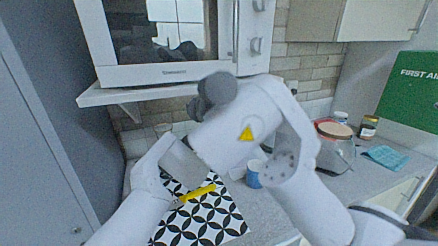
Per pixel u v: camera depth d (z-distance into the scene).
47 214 0.410
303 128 0.197
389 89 0.900
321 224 0.220
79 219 0.446
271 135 0.897
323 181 0.742
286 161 0.232
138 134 0.860
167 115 0.886
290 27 0.913
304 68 1.097
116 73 0.403
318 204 0.216
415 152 0.924
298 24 0.864
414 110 0.827
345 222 0.227
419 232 0.215
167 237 0.534
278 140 0.252
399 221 0.235
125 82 0.418
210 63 0.476
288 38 0.938
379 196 0.861
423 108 0.798
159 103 0.847
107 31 0.367
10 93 0.303
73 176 0.398
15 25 0.294
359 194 0.679
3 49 0.279
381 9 0.731
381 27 0.773
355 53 1.125
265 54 0.528
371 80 1.070
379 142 1.015
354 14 0.688
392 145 0.986
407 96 0.841
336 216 0.222
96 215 0.462
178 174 0.345
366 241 0.230
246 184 0.730
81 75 0.543
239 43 0.484
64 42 0.468
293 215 0.230
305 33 0.836
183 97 0.879
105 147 0.641
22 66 0.295
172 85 0.489
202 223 0.574
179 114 0.908
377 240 0.227
